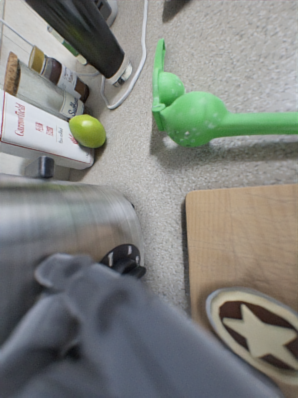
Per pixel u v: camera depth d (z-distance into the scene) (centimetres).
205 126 10.0
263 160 11.2
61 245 8.7
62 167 34.0
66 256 6.9
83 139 21.6
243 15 12.8
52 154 21.3
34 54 22.4
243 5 12.8
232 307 9.0
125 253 13.1
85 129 20.3
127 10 24.0
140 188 19.5
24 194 9.1
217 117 9.6
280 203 9.2
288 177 10.3
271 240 9.4
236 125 9.7
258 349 7.8
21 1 27.2
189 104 9.3
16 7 26.5
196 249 12.5
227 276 10.8
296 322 7.1
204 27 15.1
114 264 11.8
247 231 10.2
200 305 12.0
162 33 18.7
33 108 19.2
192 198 13.0
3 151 19.2
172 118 10.6
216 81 13.9
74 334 6.5
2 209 7.5
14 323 6.2
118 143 23.3
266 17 11.7
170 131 11.7
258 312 8.2
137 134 20.6
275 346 7.4
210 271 11.6
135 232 15.4
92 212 12.1
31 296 6.9
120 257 12.5
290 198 8.9
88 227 10.9
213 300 9.6
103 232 11.8
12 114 17.3
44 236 8.2
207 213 12.1
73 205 11.1
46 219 8.8
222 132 10.6
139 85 20.9
